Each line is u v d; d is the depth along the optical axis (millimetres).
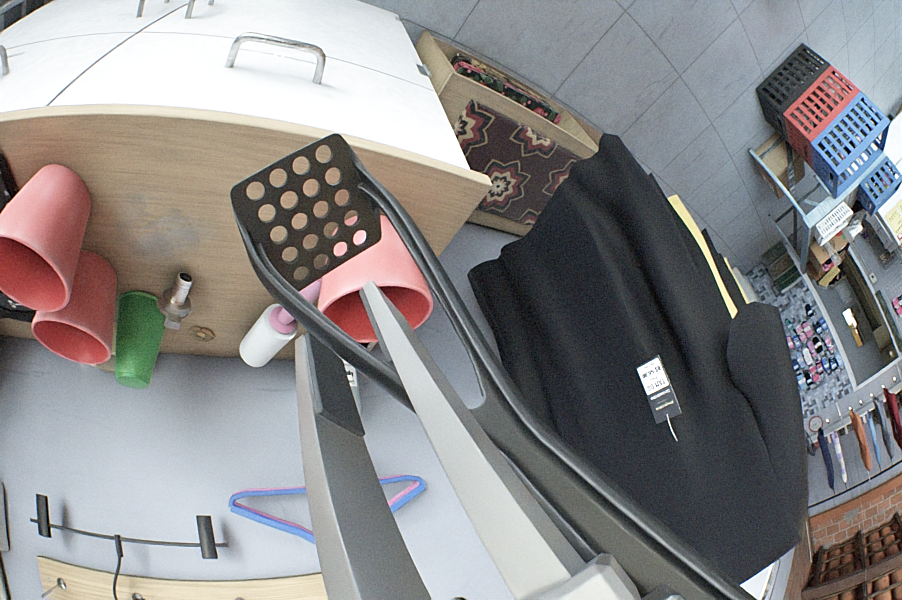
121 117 135
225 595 280
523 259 647
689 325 370
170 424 377
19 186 102
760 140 1388
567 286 565
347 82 299
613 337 470
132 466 305
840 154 750
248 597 297
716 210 2011
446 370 722
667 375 400
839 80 636
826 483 2096
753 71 952
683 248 409
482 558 526
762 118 1227
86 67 117
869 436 1714
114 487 269
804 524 199
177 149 184
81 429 269
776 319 274
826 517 1902
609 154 496
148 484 309
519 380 637
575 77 1018
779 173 1351
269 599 312
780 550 213
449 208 338
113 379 343
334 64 312
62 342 194
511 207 1003
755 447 273
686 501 334
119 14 163
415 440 600
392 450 566
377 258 275
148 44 173
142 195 199
